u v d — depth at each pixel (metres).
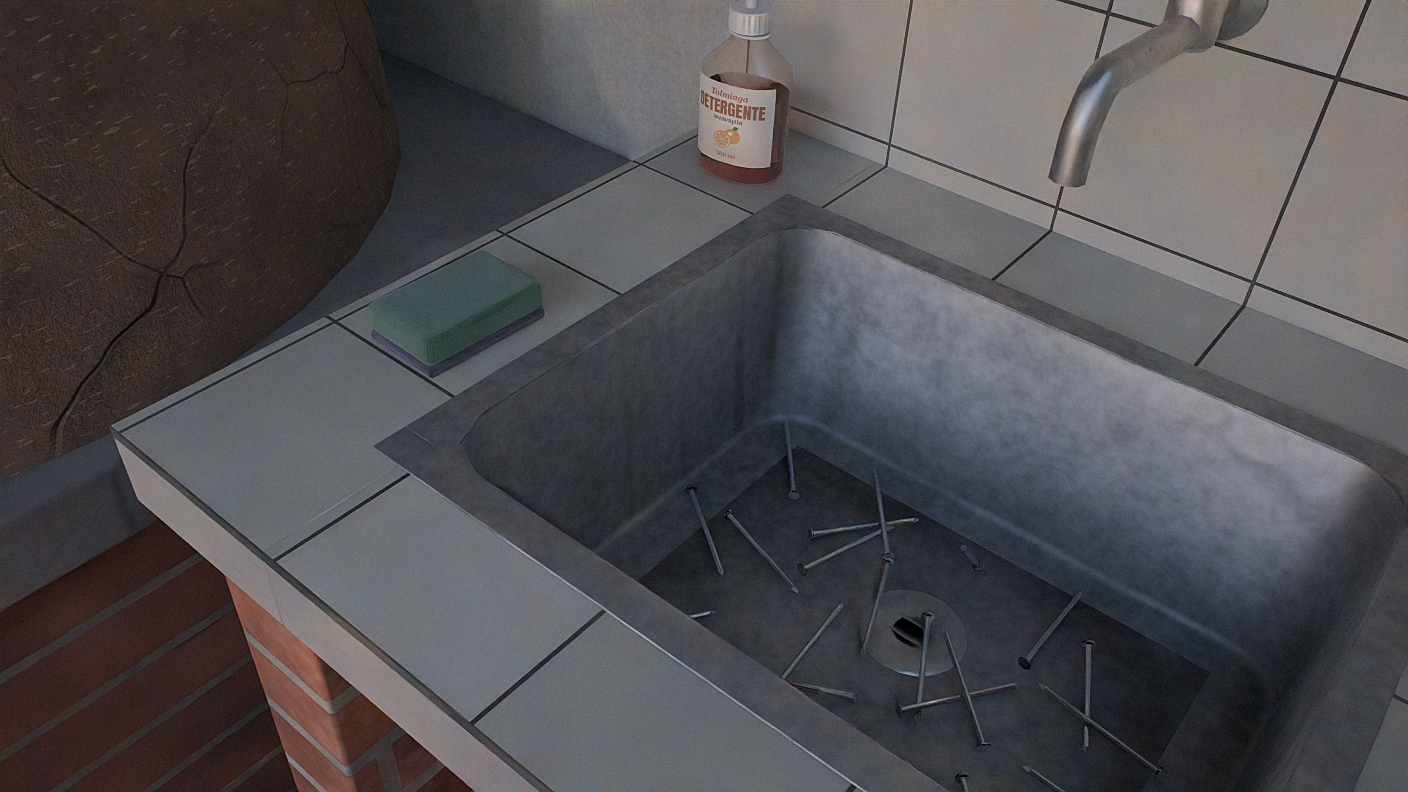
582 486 0.790
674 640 0.554
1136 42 0.622
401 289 0.728
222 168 0.824
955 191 0.916
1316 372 0.750
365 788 0.829
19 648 0.818
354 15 1.028
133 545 0.858
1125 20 0.765
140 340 0.797
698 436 0.889
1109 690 0.759
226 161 0.827
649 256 0.825
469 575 0.583
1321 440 0.692
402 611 0.563
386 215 1.045
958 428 0.863
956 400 0.852
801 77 0.959
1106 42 0.780
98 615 0.860
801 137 0.982
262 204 0.860
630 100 1.120
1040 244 0.861
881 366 0.884
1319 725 0.531
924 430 0.885
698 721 0.521
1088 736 0.725
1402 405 0.726
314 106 0.915
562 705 0.525
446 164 1.124
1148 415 0.756
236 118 0.833
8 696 0.828
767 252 0.862
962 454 0.871
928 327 0.839
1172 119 0.776
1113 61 0.596
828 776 0.502
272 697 0.836
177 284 0.807
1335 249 0.749
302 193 0.906
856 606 0.806
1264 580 0.754
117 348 0.785
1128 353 0.754
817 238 0.865
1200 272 0.816
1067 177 0.615
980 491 0.876
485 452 0.692
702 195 0.897
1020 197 0.880
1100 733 0.725
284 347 0.723
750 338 0.894
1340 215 0.737
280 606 0.612
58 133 0.722
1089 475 0.806
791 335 0.916
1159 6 0.746
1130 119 0.795
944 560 0.843
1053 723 0.737
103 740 0.918
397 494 0.626
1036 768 0.710
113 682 0.900
